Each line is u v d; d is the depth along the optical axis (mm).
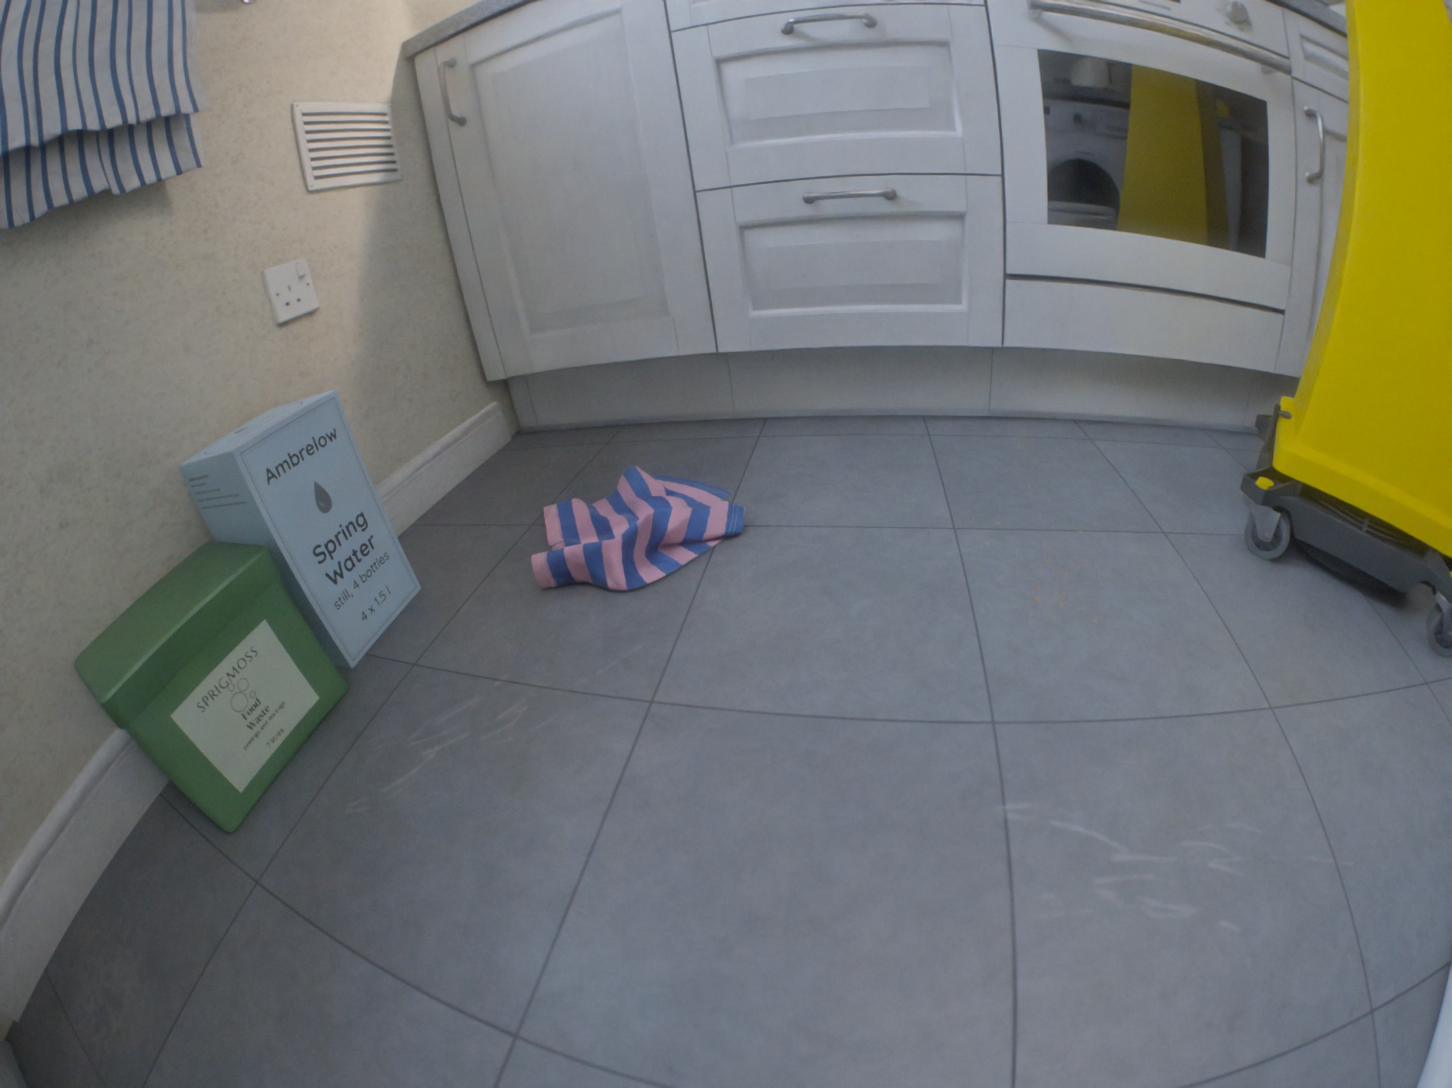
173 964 234
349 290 714
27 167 154
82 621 338
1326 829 216
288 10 412
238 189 471
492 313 981
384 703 519
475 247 906
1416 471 278
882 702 449
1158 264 638
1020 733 393
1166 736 348
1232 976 176
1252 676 362
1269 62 321
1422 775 186
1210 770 307
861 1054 222
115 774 345
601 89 702
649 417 1116
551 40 660
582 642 571
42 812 240
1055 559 568
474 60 687
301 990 251
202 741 352
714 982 275
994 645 479
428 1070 218
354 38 557
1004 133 609
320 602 530
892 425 947
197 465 438
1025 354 858
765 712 461
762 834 364
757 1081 217
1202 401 785
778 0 568
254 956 266
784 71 640
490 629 609
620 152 764
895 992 251
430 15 696
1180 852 265
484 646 584
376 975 273
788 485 803
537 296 945
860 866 330
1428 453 257
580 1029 251
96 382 341
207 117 378
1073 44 485
